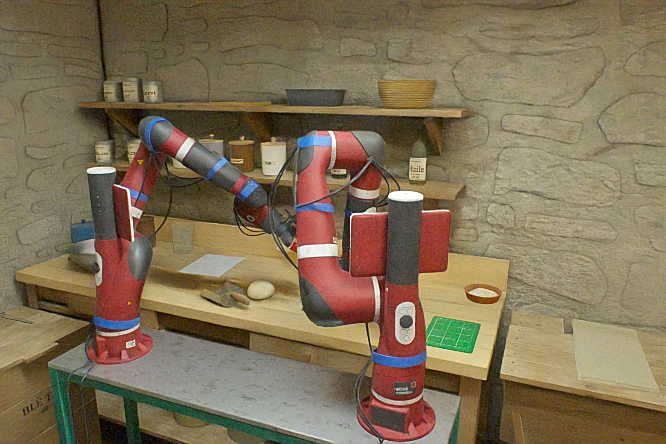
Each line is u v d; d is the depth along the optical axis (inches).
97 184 61.05
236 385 60.14
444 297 84.61
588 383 64.09
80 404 87.28
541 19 76.71
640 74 73.44
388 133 89.75
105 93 103.08
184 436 91.25
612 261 80.75
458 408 56.99
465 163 86.07
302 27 91.21
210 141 95.85
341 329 73.27
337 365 72.02
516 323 80.40
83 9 104.25
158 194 113.02
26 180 96.93
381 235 49.83
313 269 51.52
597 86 76.08
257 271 95.90
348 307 51.13
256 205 70.86
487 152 84.31
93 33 107.14
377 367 52.18
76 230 100.79
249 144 94.19
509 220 85.10
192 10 99.31
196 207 109.80
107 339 64.94
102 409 98.55
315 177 52.61
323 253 51.77
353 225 49.21
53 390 65.52
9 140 92.82
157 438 102.63
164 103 96.65
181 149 67.29
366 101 90.13
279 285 89.20
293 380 61.27
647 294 79.55
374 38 87.05
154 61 105.47
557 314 85.58
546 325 79.76
